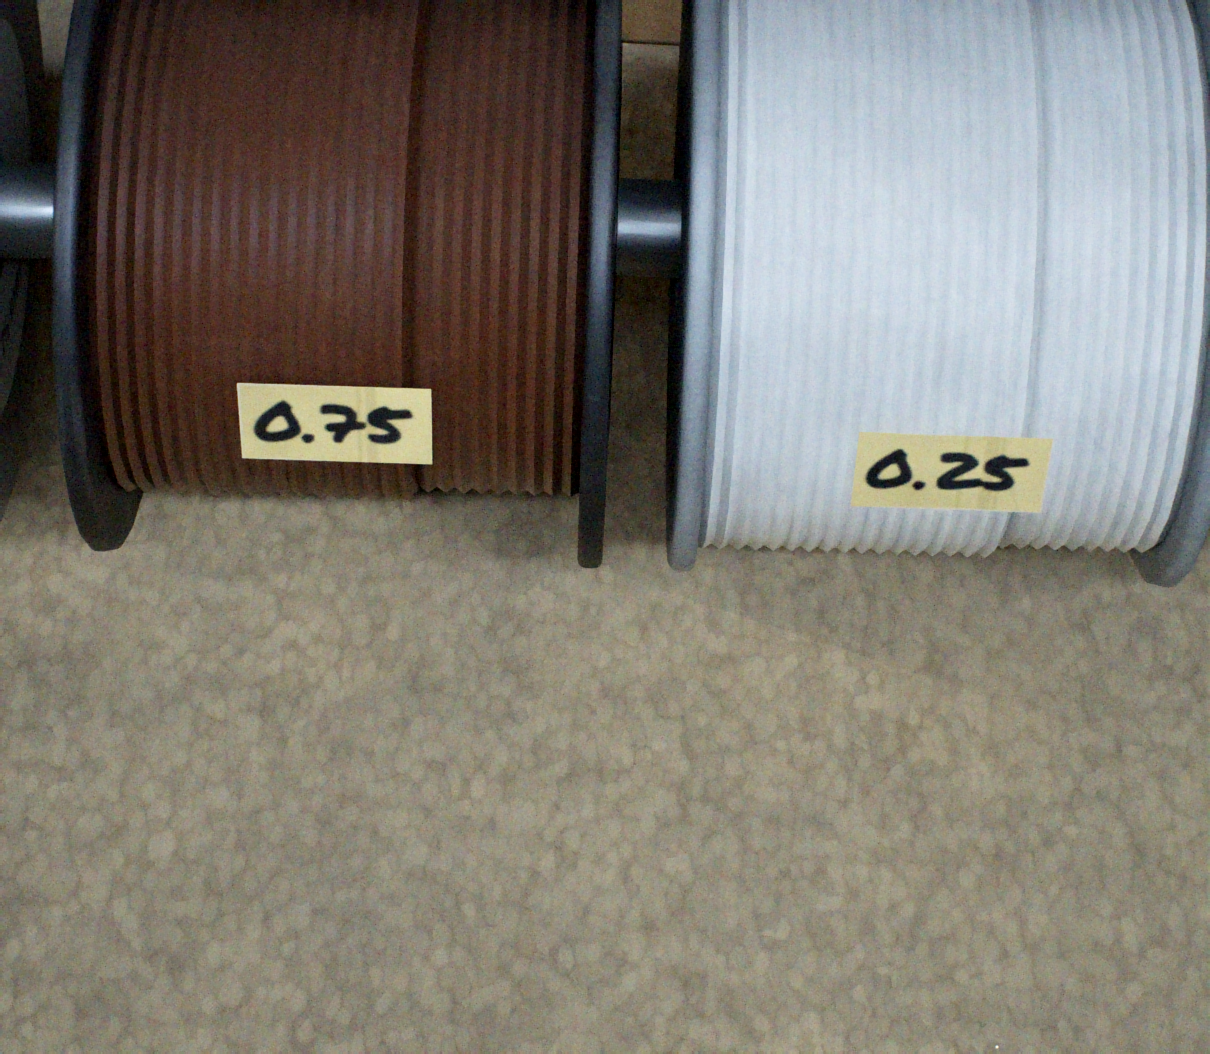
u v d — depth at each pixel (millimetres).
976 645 431
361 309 359
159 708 420
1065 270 355
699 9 358
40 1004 386
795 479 368
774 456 364
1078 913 400
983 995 391
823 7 363
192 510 445
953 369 357
